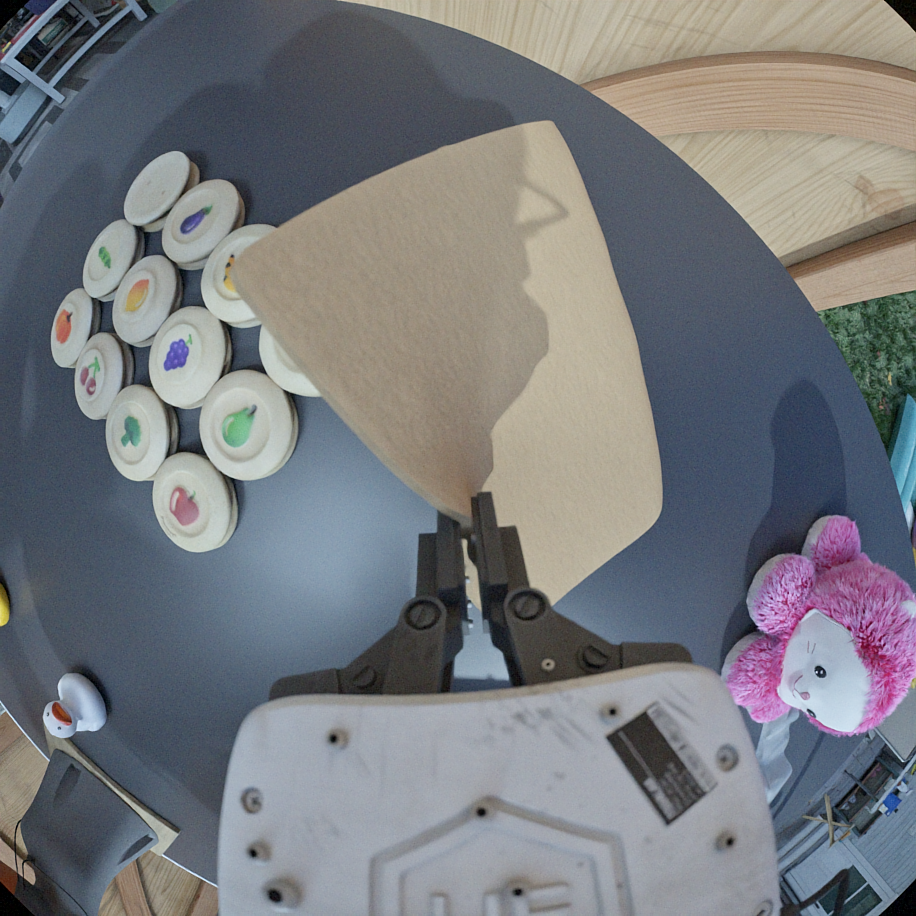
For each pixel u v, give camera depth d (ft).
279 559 0.723
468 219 0.368
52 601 0.714
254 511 0.711
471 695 0.195
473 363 0.409
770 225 1.179
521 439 0.505
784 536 0.772
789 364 0.723
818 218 0.917
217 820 0.832
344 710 0.182
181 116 0.583
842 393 0.740
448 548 0.339
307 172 0.638
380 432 0.302
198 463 0.639
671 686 0.173
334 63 0.595
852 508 0.783
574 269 0.479
